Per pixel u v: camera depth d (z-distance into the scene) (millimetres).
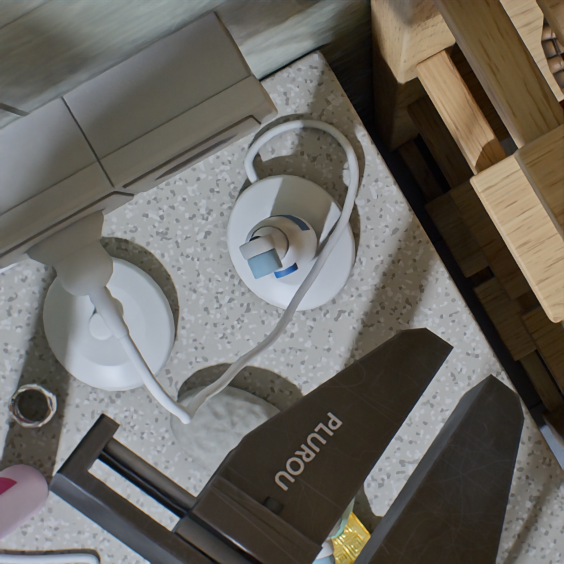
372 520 888
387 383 468
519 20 848
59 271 658
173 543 436
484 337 892
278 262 638
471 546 458
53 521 888
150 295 877
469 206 1124
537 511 888
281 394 890
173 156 634
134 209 894
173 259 893
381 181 895
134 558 887
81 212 636
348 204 876
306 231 793
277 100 896
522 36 848
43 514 888
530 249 843
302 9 745
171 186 895
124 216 894
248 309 892
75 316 874
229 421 864
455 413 488
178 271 893
